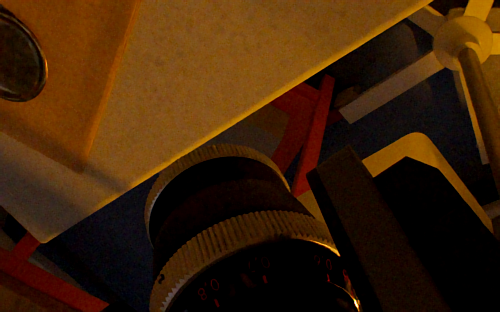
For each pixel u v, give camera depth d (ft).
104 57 0.640
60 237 5.484
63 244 5.535
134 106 0.679
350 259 0.166
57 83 0.682
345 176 0.196
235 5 0.572
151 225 0.295
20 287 1.569
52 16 0.628
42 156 0.770
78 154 0.739
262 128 3.174
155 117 0.680
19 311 1.596
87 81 0.667
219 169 0.280
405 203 0.185
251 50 0.596
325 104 3.319
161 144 0.701
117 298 5.812
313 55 0.581
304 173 2.652
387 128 3.864
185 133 0.682
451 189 0.176
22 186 0.817
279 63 0.596
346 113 3.412
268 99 0.627
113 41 0.624
